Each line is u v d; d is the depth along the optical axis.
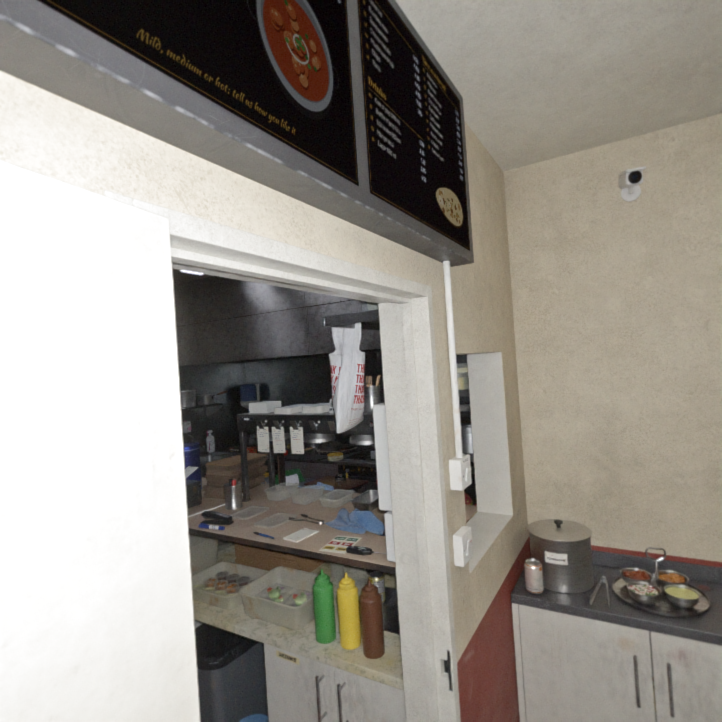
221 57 0.552
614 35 1.263
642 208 1.870
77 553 0.380
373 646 1.536
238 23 0.580
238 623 1.813
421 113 1.098
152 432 0.458
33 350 0.359
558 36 1.252
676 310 1.820
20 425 0.346
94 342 0.406
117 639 0.408
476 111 1.607
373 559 1.568
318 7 0.741
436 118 1.186
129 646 0.419
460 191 1.321
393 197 0.937
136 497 0.436
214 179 0.631
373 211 0.867
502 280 2.004
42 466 0.359
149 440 0.454
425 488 1.273
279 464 3.448
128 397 0.435
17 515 0.341
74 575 0.377
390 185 0.928
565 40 1.270
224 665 2.013
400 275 1.120
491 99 1.538
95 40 0.420
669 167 1.820
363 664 1.515
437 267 1.339
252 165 0.640
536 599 1.736
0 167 0.345
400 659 1.528
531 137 1.826
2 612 0.328
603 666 1.633
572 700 1.688
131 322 0.443
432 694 1.265
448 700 1.254
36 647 0.347
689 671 1.504
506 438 1.916
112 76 0.435
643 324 1.878
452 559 1.299
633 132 1.841
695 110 1.699
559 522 1.859
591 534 1.804
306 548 1.703
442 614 1.257
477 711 1.398
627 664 1.595
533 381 2.103
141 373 0.450
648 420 1.877
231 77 0.564
